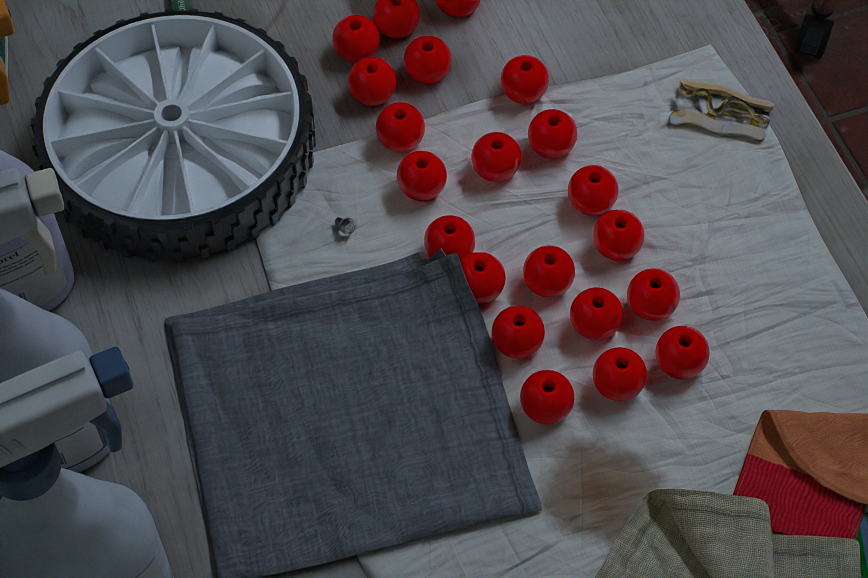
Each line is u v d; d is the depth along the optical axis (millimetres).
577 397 998
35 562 810
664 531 952
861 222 1064
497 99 1113
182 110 1061
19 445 729
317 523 952
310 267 1045
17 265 972
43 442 737
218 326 1020
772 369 1008
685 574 936
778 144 1093
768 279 1040
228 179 1049
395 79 1104
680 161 1087
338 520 952
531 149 1092
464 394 994
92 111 1077
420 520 950
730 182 1078
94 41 1092
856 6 2303
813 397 998
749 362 1010
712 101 1112
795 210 1067
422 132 1080
